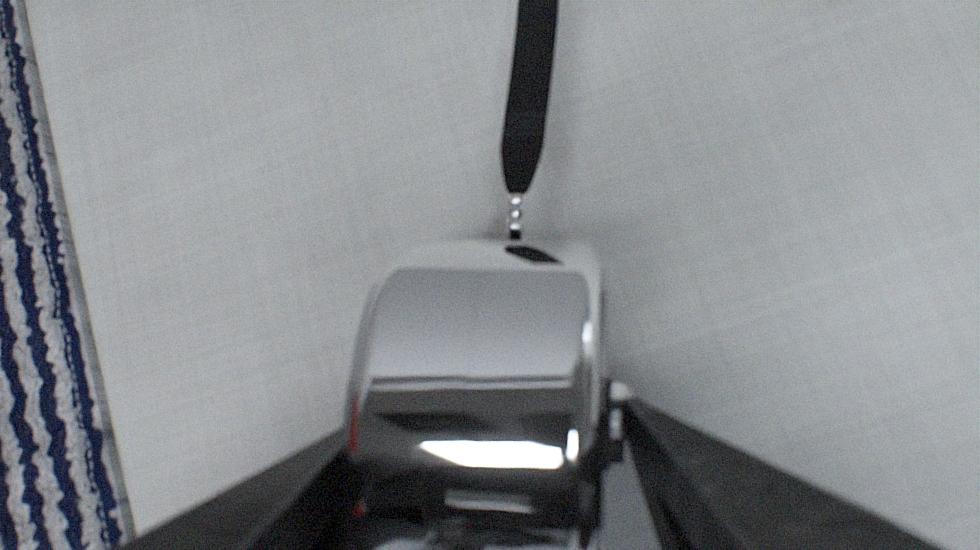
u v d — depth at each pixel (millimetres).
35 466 179
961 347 148
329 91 191
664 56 175
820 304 156
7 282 192
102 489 174
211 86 198
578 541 92
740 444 153
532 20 151
